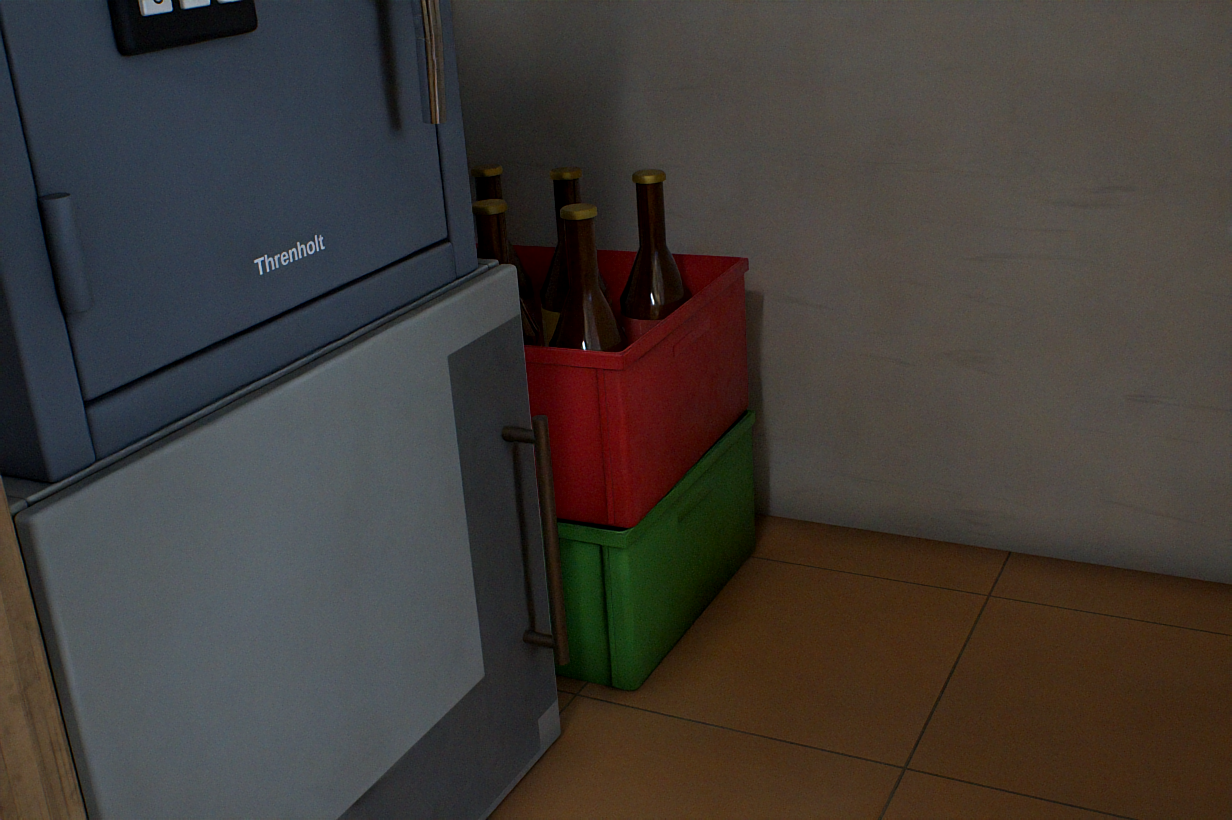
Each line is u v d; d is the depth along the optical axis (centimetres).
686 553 130.9
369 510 89.9
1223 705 116.5
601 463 117.3
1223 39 118.3
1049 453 138.5
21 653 53.6
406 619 95.1
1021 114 128.0
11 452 69.2
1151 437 133.4
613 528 154.5
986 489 143.0
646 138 146.0
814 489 152.1
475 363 99.5
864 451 147.7
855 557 145.2
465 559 101.2
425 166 94.2
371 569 90.8
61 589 67.8
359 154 87.7
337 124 85.4
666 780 111.9
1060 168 128.2
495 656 106.7
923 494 146.4
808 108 136.9
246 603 80.1
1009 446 140.2
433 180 95.2
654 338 118.0
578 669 126.0
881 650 128.0
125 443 72.5
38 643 54.3
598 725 119.7
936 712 118.2
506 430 103.6
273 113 80.1
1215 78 119.7
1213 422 130.2
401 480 92.8
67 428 68.9
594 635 123.7
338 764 89.9
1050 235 130.8
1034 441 138.8
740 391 140.1
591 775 113.2
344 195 86.8
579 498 119.6
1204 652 124.2
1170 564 137.0
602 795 110.6
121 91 69.9
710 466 133.9
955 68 129.2
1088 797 106.5
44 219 65.9
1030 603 134.1
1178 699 117.7
